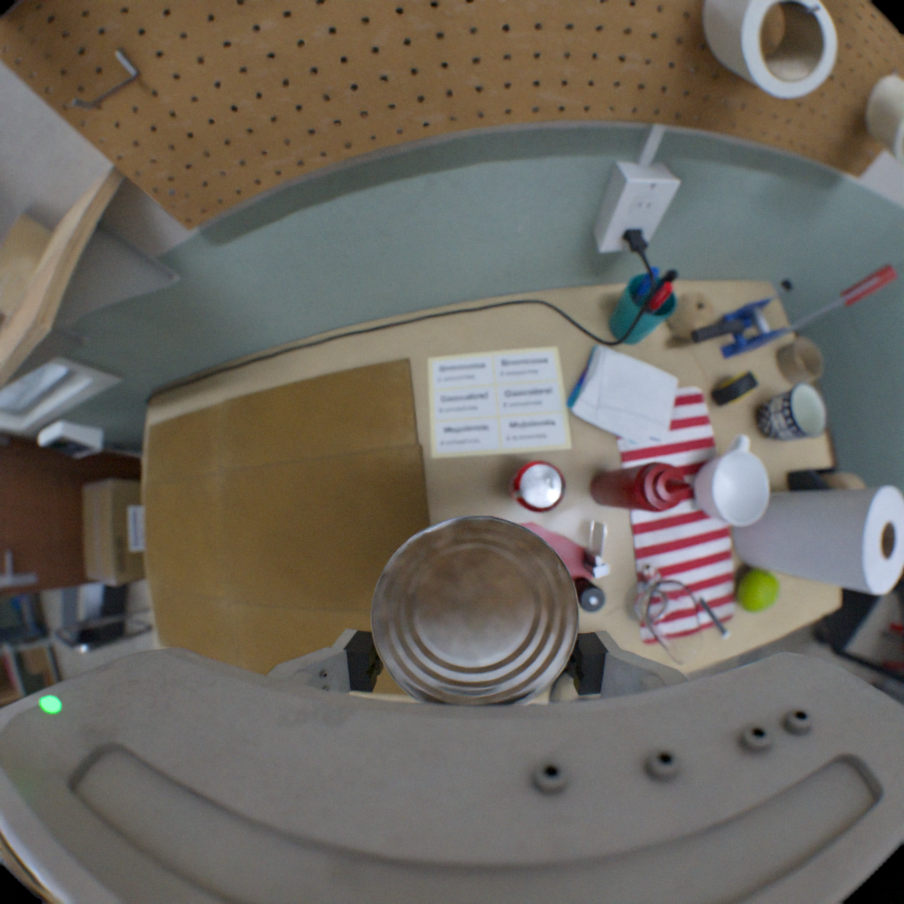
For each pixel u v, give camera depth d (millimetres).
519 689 77
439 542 122
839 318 480
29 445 723
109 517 826
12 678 1024
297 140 195
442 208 322
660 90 149
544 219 346
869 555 150
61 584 751
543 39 125
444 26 118
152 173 172
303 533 471
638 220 297
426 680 84
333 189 274
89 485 883
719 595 360
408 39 135
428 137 230
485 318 506
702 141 202
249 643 453
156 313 387
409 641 94
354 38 120
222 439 533
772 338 355
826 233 267
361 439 483
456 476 467
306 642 437
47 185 125
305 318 505
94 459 1049
